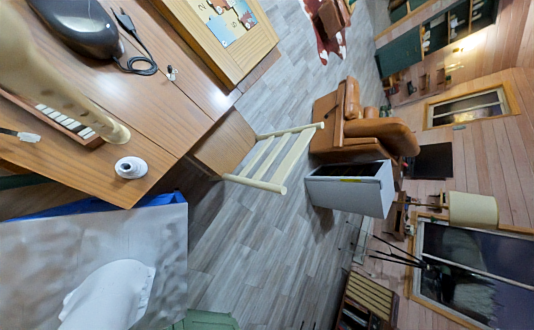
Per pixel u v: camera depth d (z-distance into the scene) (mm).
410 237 2485
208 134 720
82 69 294
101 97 309
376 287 2083
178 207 526
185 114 409
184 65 409
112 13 321
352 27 2921
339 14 1858
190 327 863
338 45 2522
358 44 3118
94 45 274
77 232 382
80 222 385
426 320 1891
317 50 2108
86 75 297
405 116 4192
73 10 250
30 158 256
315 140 1832
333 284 2354
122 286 360
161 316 493
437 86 3958
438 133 3288
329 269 2278
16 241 328
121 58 329
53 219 359
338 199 1602
